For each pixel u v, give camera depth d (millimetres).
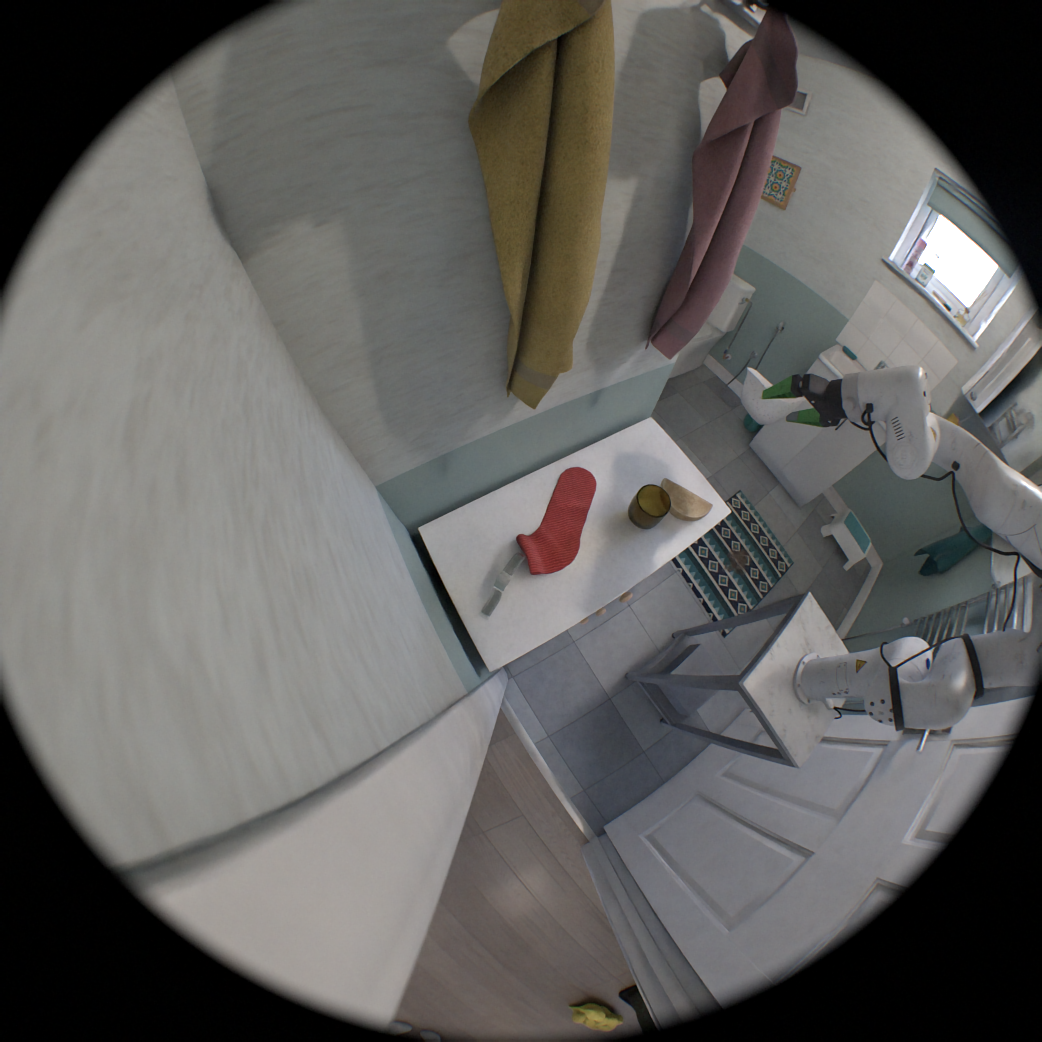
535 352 386
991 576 357
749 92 126
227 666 65
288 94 84
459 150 193
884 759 321
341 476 328
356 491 373
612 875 613
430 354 388
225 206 131
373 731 124
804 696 475
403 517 666
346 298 270
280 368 235
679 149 246
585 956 513
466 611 615
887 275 729
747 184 243
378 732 128
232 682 63
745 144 194
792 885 215
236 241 161
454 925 633
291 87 80
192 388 94
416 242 259
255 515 122
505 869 820
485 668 769
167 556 59
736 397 2071
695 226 316
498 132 167
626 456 790
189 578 66
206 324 113
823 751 540
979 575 454
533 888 765
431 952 518
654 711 1169
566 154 177
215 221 126
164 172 53
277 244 187
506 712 1183
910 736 297
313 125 118
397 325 329
